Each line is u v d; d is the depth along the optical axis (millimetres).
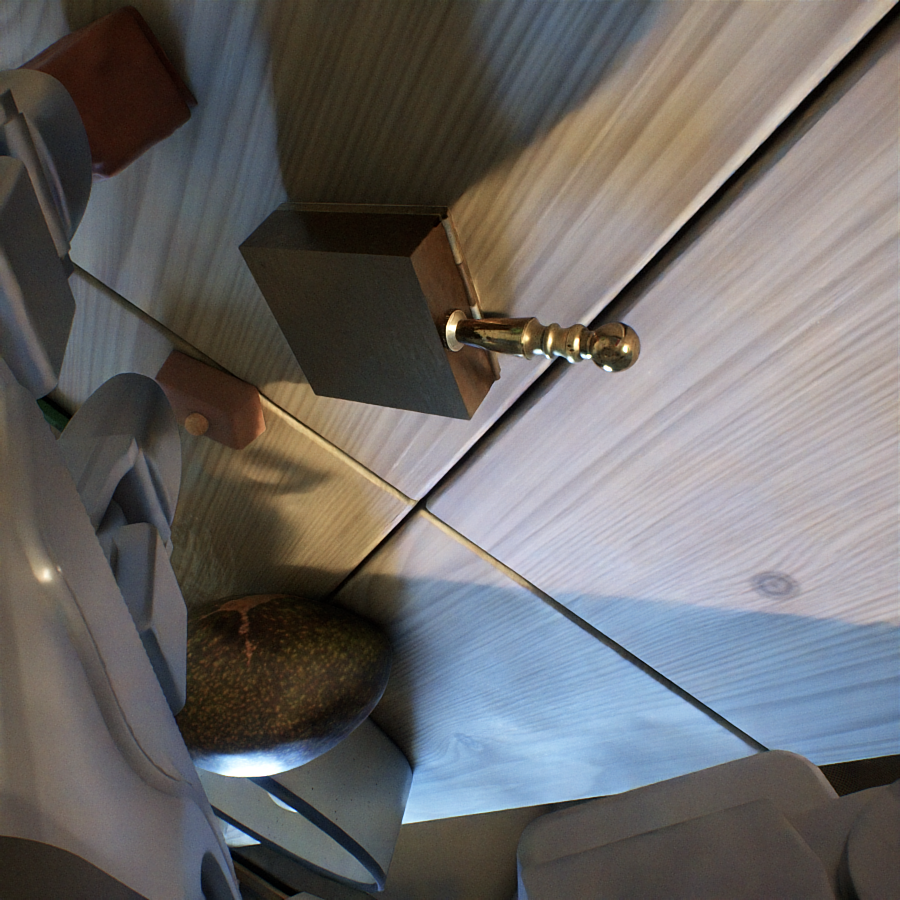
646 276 173
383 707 449
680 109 142
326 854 554
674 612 254
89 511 138
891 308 151
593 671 306
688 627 256
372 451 267
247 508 344
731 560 223
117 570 131
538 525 254
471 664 353
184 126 200
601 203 163
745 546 217
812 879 58
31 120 123
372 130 176
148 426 162
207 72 185
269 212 209
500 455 237
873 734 252
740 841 60
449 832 1895
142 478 157
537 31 144
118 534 139
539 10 141
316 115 180
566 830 66
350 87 170
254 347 255
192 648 345
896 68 123
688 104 141
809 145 137
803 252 151
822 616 223
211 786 579
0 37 208
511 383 213
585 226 168
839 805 65
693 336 176
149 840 53
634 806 67
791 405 177
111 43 177
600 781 381
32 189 105
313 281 190
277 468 306
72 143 134
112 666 63
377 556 322
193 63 185
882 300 151
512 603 297
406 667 390
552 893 59
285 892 1381
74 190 133
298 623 348
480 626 323
